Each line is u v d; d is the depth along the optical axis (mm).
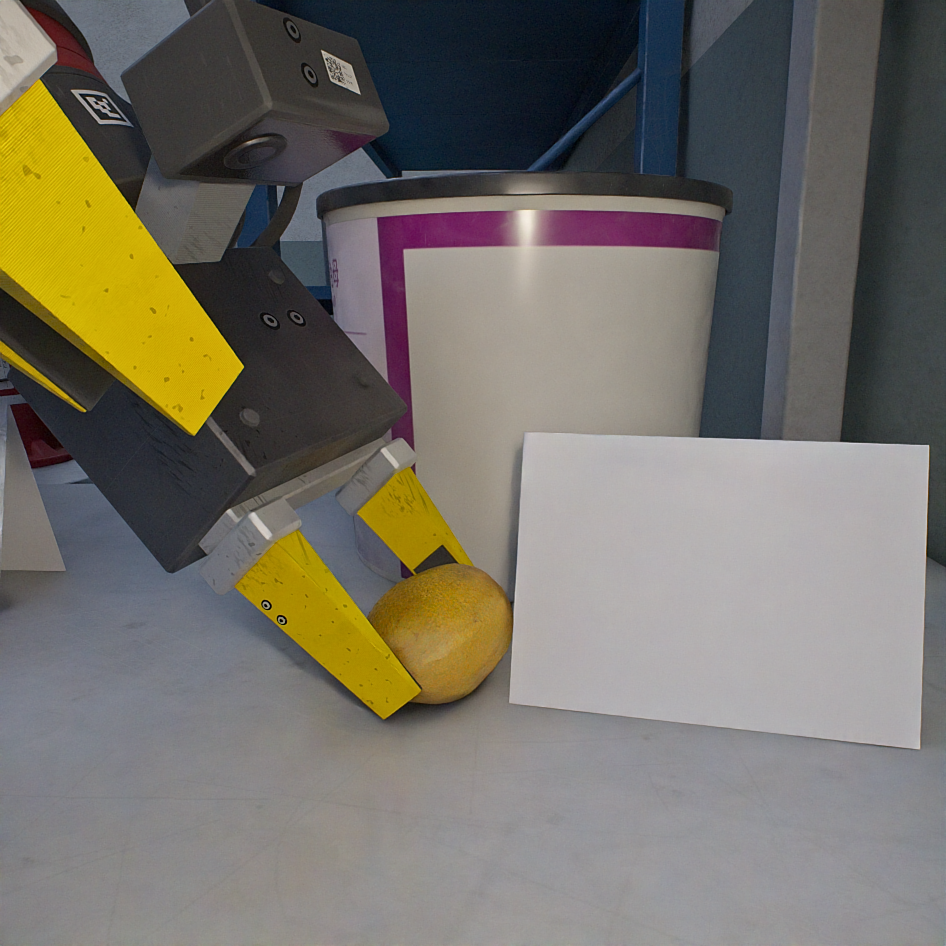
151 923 181
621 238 326
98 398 190
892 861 199
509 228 319
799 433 518
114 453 254
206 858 201
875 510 253
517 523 353
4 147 120
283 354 279
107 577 402
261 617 351
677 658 264
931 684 287
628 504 271
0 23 112
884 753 245
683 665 264
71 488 588
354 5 1109
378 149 2131
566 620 273
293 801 224
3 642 328
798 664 256
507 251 321
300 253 4037
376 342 359
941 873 194
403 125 1906
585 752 247
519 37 1253
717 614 262
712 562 264
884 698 249
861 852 202
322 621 250
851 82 470
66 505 541
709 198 344
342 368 299
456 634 257
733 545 262
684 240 344
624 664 268
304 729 261
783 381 514
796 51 491
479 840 207
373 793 227
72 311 135
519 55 1349
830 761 241
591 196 317
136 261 143
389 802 223
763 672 258
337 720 266
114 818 217
